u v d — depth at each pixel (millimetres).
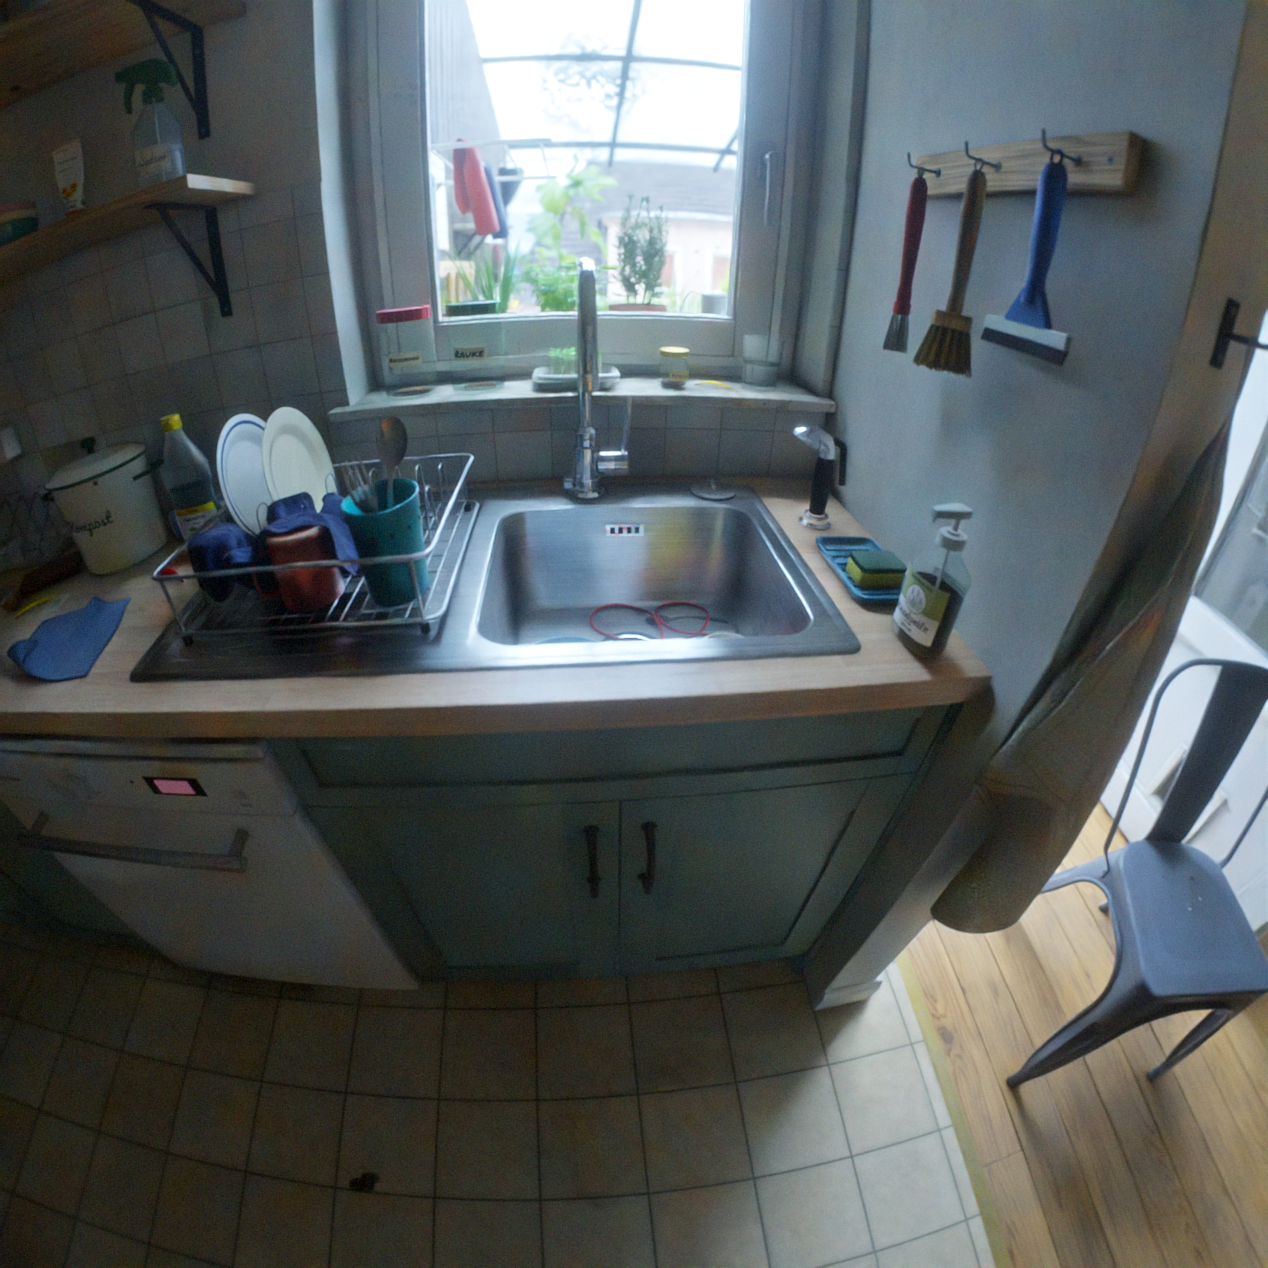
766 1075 965
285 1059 922
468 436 935
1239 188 209
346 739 570
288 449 696
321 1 478
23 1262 417
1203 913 728
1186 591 366
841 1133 855
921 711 627
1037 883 556
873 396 792
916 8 435
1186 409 325
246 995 1019
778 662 587
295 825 633
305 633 615
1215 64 167
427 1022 1035
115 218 492
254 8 443
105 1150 656
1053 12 268
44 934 1004
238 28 457
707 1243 703
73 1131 661
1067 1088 844
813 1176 792
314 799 628
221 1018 963
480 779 636
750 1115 900
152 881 717
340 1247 641
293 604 609
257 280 715
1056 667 493
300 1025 988
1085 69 270
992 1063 926
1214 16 149
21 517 862
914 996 1075
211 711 504
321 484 780
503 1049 1003
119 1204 581
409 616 650
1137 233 295
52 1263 440
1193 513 335
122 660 563
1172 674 751
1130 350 339
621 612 977
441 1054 982
